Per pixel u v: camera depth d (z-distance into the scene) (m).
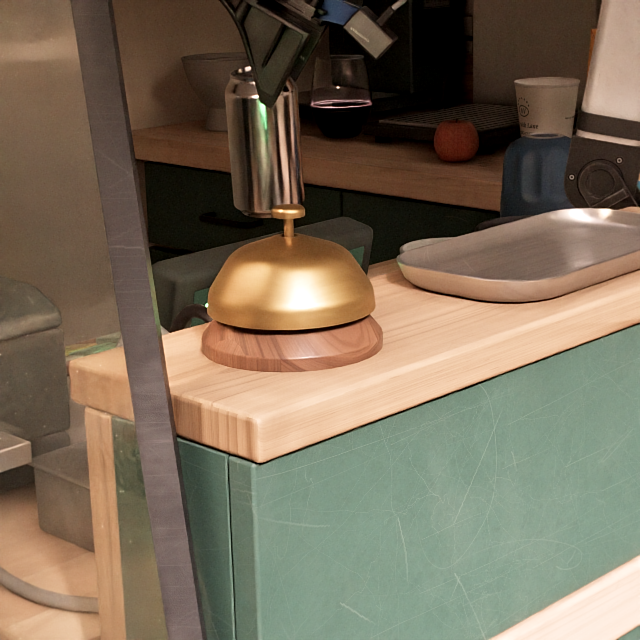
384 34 1.315
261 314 0.643
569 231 0.892
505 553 0.730
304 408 0.605
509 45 2.420
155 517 0.614
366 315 0.661
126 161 0.590
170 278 0.952
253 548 0.606
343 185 2.155
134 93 2.533
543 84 2.119
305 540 0.625
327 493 0.630
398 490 0.663
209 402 0.609
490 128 2.191
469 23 2.717
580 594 0.782
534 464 0.736
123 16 2.490
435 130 2.215
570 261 0.817
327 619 0.643
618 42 1.268
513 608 0.743
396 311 0.737
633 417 0.794
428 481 0.677
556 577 0.767
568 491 0.761
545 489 0.746
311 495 0.623
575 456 0.761
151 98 2.561
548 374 0.731
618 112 1.278
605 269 0.772
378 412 0.638
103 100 0.586
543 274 0.790
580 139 1.286
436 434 0.676
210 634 0.638
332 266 0.653
